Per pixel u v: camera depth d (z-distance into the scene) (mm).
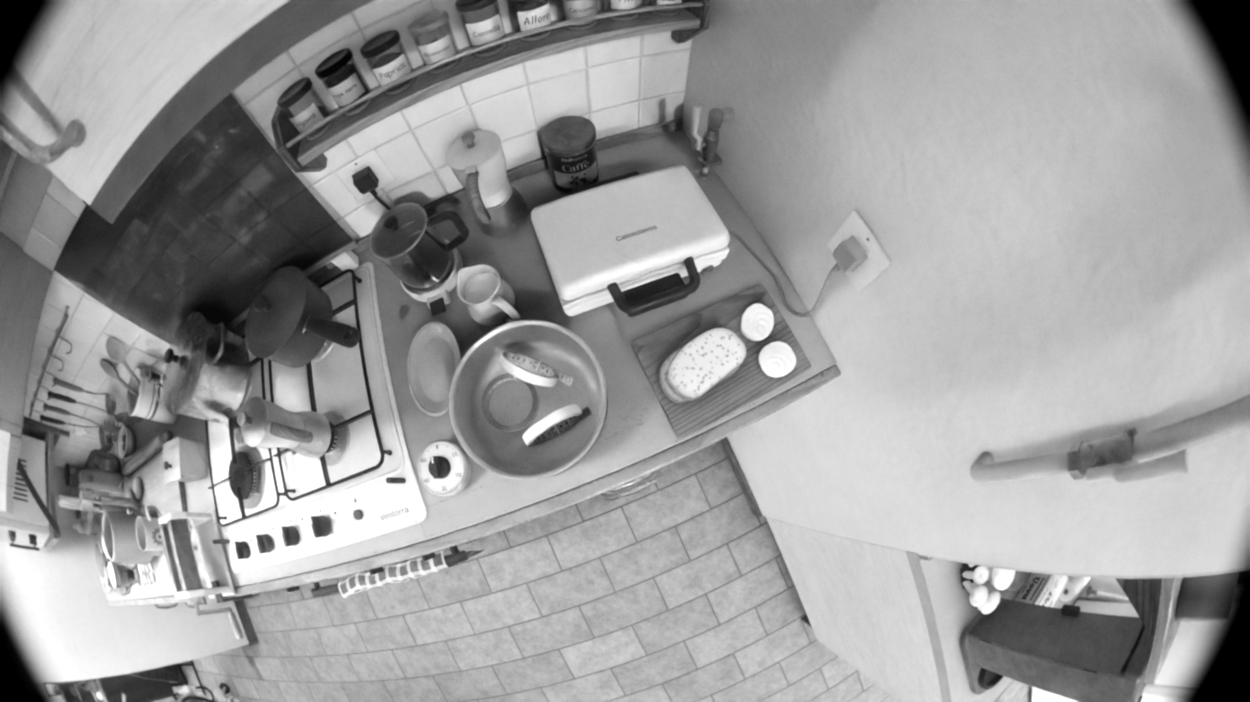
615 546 1300
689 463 1390
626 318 601
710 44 494
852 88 312
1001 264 235
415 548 492
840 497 689
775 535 1184
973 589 381
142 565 376
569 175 628
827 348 580
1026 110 143
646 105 648
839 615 824
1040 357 214
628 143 722
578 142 570
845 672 1068
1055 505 202
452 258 600
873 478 557
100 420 417
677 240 533
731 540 1296
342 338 443
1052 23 73
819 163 428
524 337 553
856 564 680
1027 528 241
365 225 616
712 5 429
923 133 260
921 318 366
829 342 575
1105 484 138
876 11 221
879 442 519
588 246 533
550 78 521
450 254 592
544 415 548
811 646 1129
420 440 546
